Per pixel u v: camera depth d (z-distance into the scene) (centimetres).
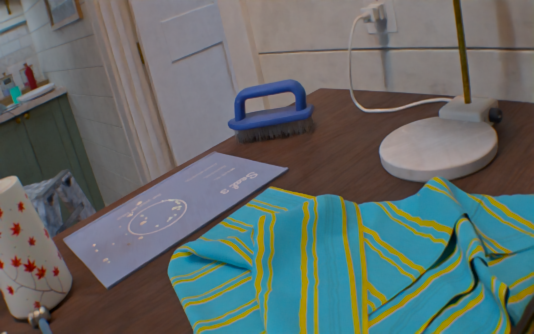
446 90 77.2
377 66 87.5
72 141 293.8
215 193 67.0
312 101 94.7
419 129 63.0
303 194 59.7
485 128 57.3
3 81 298.9
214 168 75.8
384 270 41.3
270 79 115.6
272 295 41.1
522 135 56.6
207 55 219.9
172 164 222.3
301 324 37.5
